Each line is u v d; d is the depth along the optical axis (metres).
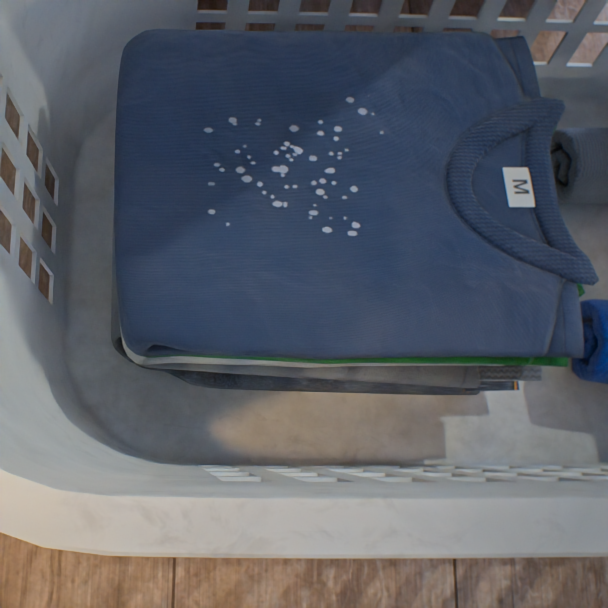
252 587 0.487
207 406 0.520
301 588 0.486
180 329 0.400
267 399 0.521
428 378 0.473
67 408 0.465
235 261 0.418
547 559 0.487
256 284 0.413
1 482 0.247
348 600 0.483
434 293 0.412
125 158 0.440
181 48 0.453
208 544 0.240
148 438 0.514
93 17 0.510
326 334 0.402
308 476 0.359
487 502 0.241
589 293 0.538
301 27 0.616
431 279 0.415
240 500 0.244
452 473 0.388
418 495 0.248
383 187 0.434
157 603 0.486
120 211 0.430
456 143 0.443
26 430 0.339
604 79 0.566
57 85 0.517
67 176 0.560
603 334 0.476
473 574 0.486
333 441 0.511
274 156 0.440
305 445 0.510
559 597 0.480
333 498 0.243
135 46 0.456
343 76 0.451
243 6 0.521
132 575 0.491
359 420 0.515
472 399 0.517
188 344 0.399
